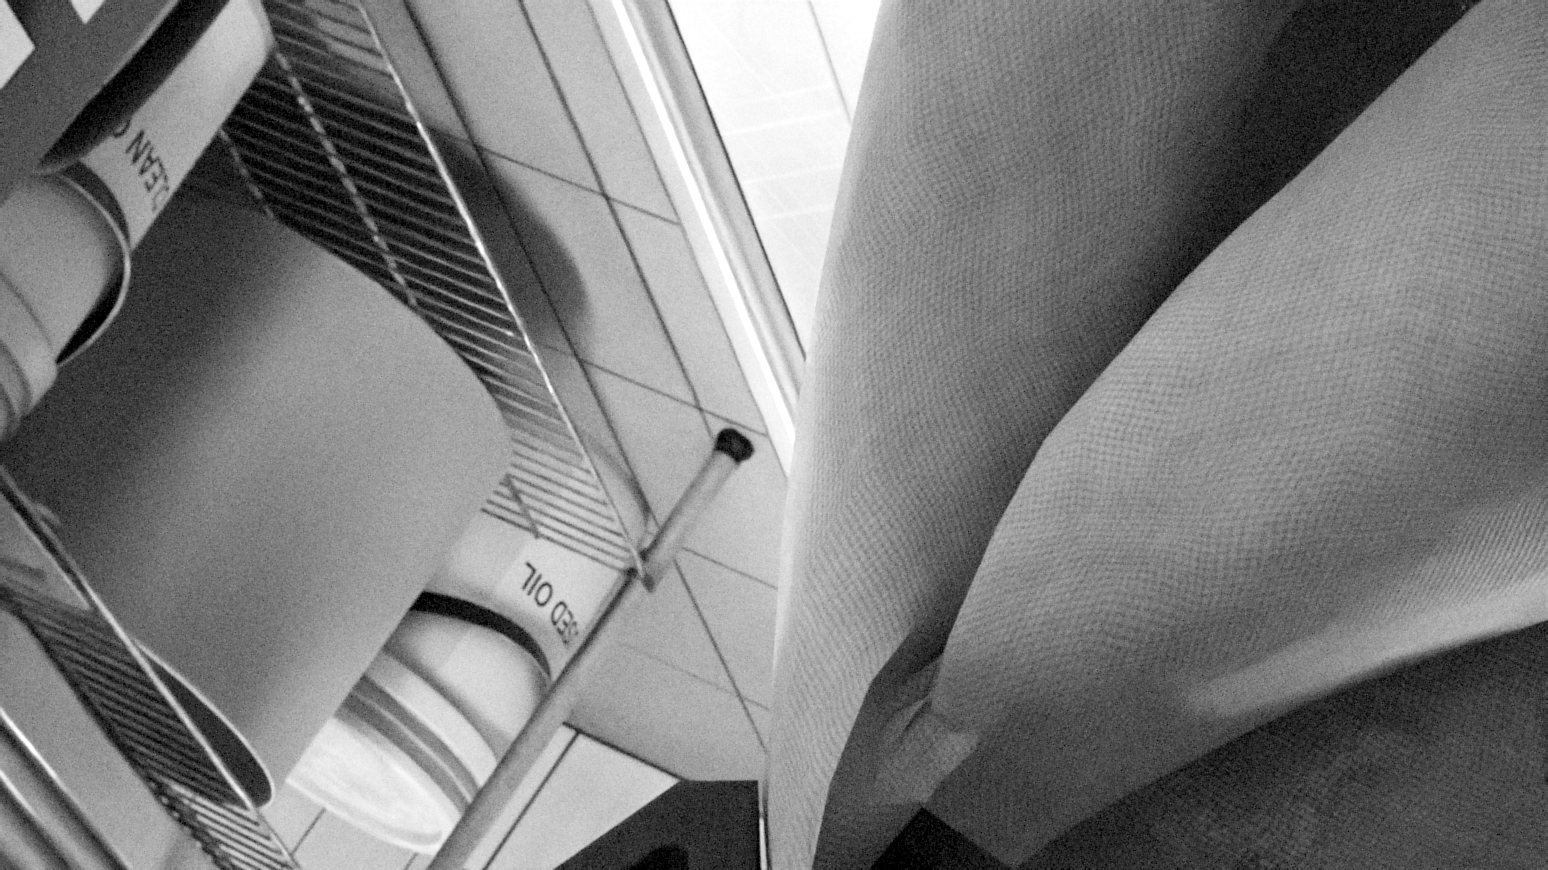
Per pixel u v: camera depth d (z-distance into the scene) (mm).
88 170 2392
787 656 130
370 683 3149
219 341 2765
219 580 2712
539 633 3251
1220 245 130
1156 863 148
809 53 507
